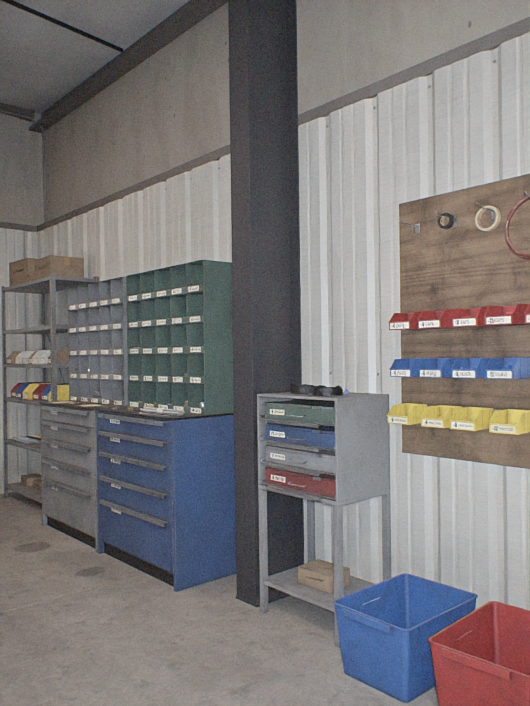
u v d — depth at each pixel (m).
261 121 3.259
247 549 3.160
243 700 2.277
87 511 4.121
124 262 4.772
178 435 3.350
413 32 2.920
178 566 3.345
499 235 2.469
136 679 2.436
